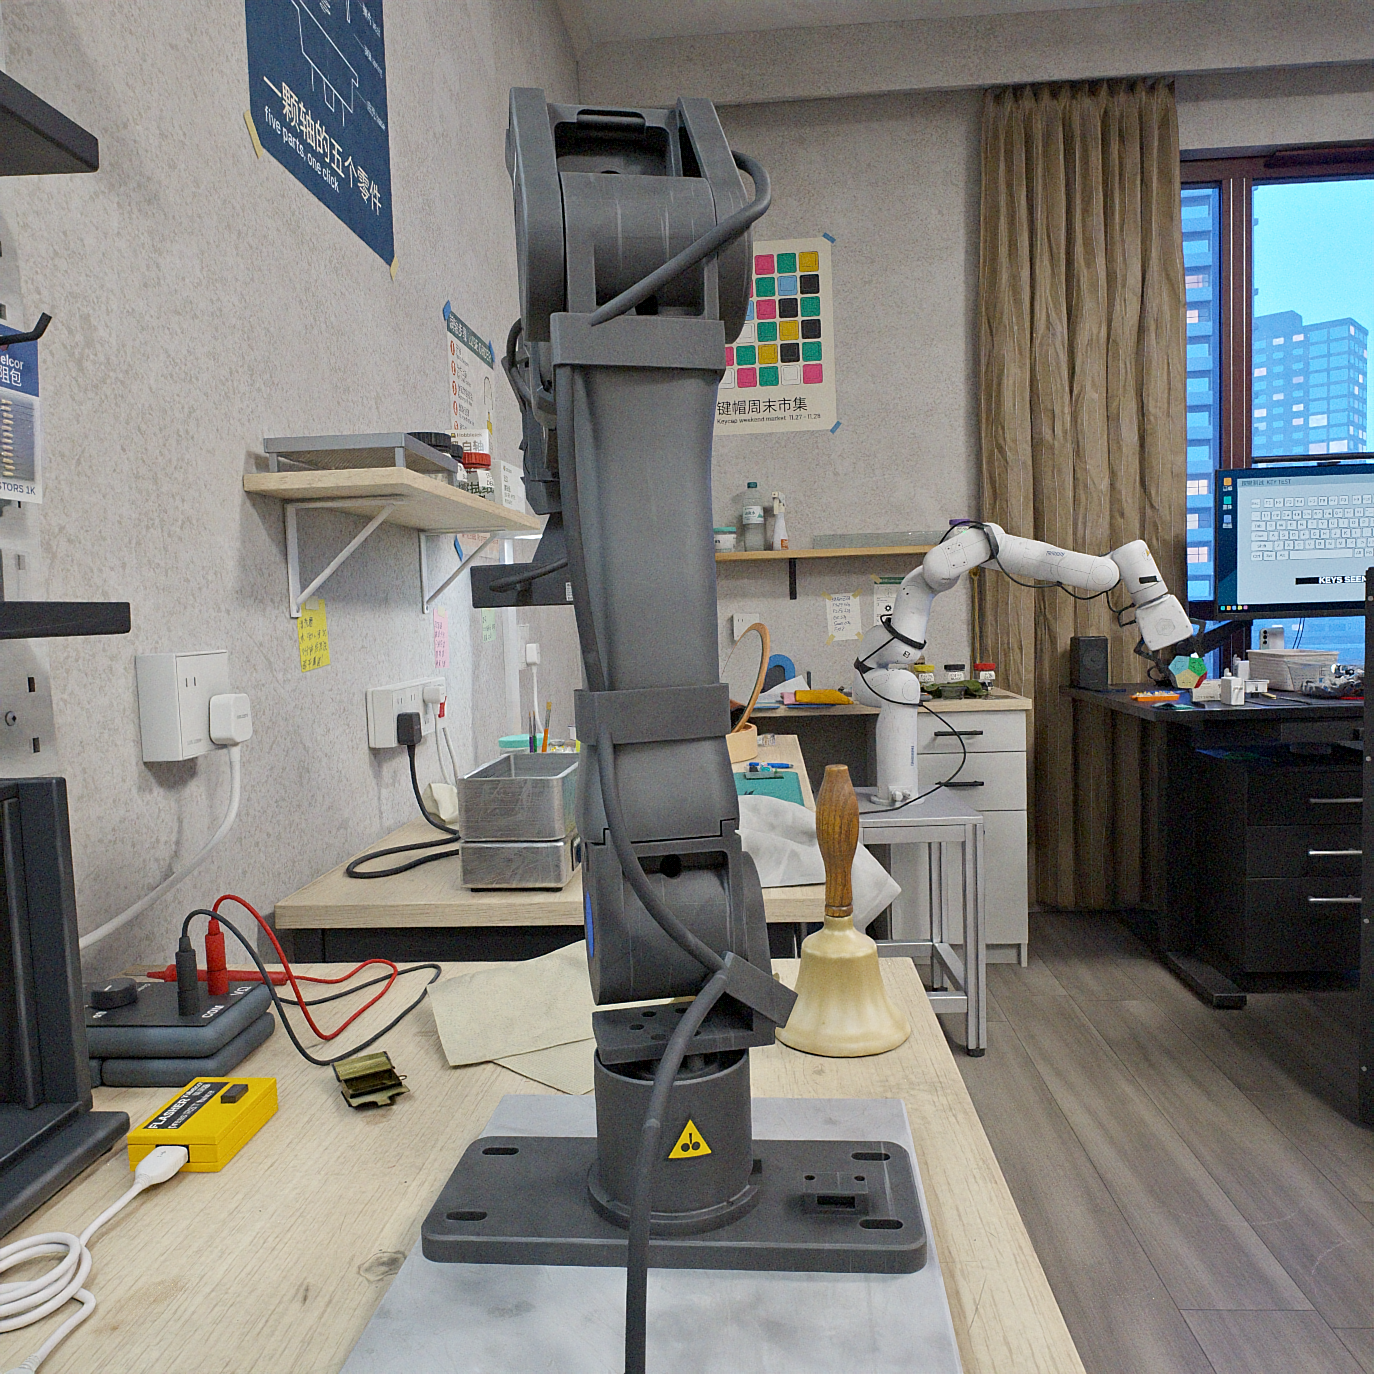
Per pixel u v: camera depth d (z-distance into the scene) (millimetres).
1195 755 2884
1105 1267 1590
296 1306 393
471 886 1045
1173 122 3125
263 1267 418
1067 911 3393
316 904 1028
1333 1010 2522
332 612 1233
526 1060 600
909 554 3309
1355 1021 2454
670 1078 334
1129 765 3266
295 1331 379
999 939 2882
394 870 1135
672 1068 337
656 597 400
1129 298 3183
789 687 3281
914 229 3284
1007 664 3289
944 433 3324
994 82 3060
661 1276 377
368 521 1355
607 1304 362
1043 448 3230
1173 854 2833
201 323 958
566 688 2675
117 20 840
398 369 1485
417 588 1540
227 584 992
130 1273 416
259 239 1075
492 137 2068
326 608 1216
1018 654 3270
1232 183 3278
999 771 2849
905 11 3018
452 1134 521
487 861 1041
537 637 2350
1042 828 3342
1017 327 3210
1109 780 3263
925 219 3280
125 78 849
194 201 951
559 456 381
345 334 1296
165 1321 387
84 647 779
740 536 3392
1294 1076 2189
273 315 1102
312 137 1211
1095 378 3193
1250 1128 1984
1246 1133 1967
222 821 970
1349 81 3165
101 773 795
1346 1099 2082
